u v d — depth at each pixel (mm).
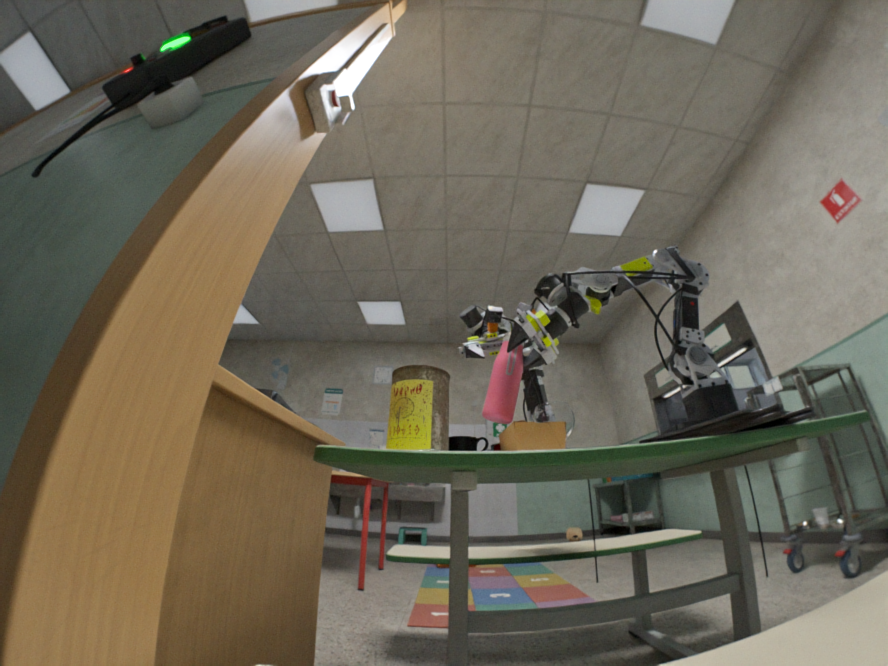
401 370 738
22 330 179
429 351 4905
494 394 678
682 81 1557
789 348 1630
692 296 610
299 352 4932
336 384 4643
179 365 243
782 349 1690
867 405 1007
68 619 102
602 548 898
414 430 653
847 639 135
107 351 170
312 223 2848
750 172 1859
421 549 1030
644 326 3590
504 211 2712
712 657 199
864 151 974
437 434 666
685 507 2557
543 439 535
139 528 178
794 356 1587
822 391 1356
